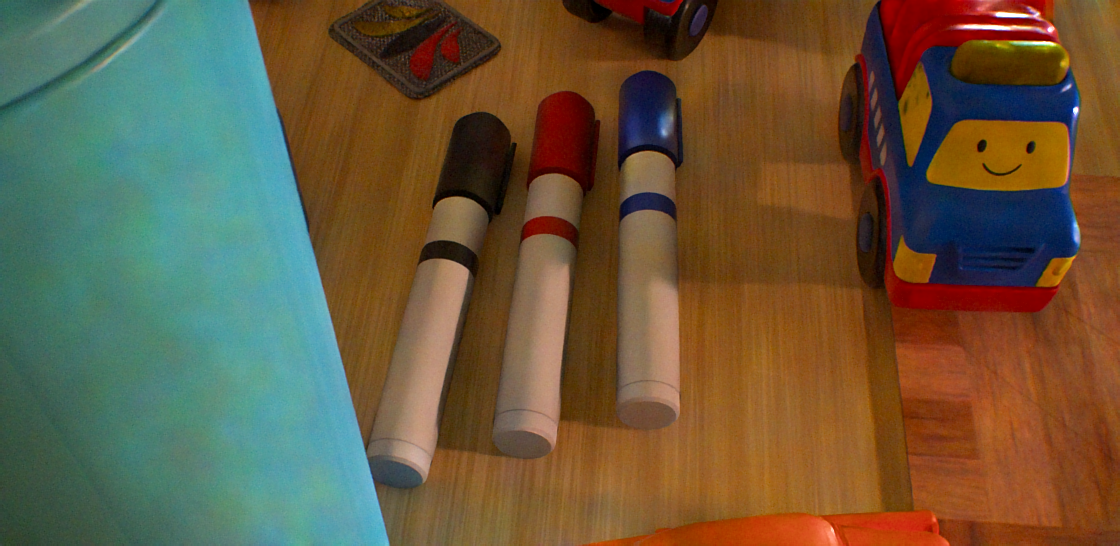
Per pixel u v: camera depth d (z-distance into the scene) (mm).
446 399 339
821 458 337
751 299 371
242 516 177
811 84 429
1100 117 417
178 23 120
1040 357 355
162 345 141
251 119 141
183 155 128
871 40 369
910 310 366
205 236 138
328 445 194
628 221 369
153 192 126
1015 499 327
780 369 355
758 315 367
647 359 336
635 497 330
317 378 182
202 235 137
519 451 334
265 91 148
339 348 361
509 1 458
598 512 327
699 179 401
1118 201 391
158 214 129
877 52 361
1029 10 331
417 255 383
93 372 137
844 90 399
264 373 163
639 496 330
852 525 296
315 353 179
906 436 339
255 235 148
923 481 330
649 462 337
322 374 185
